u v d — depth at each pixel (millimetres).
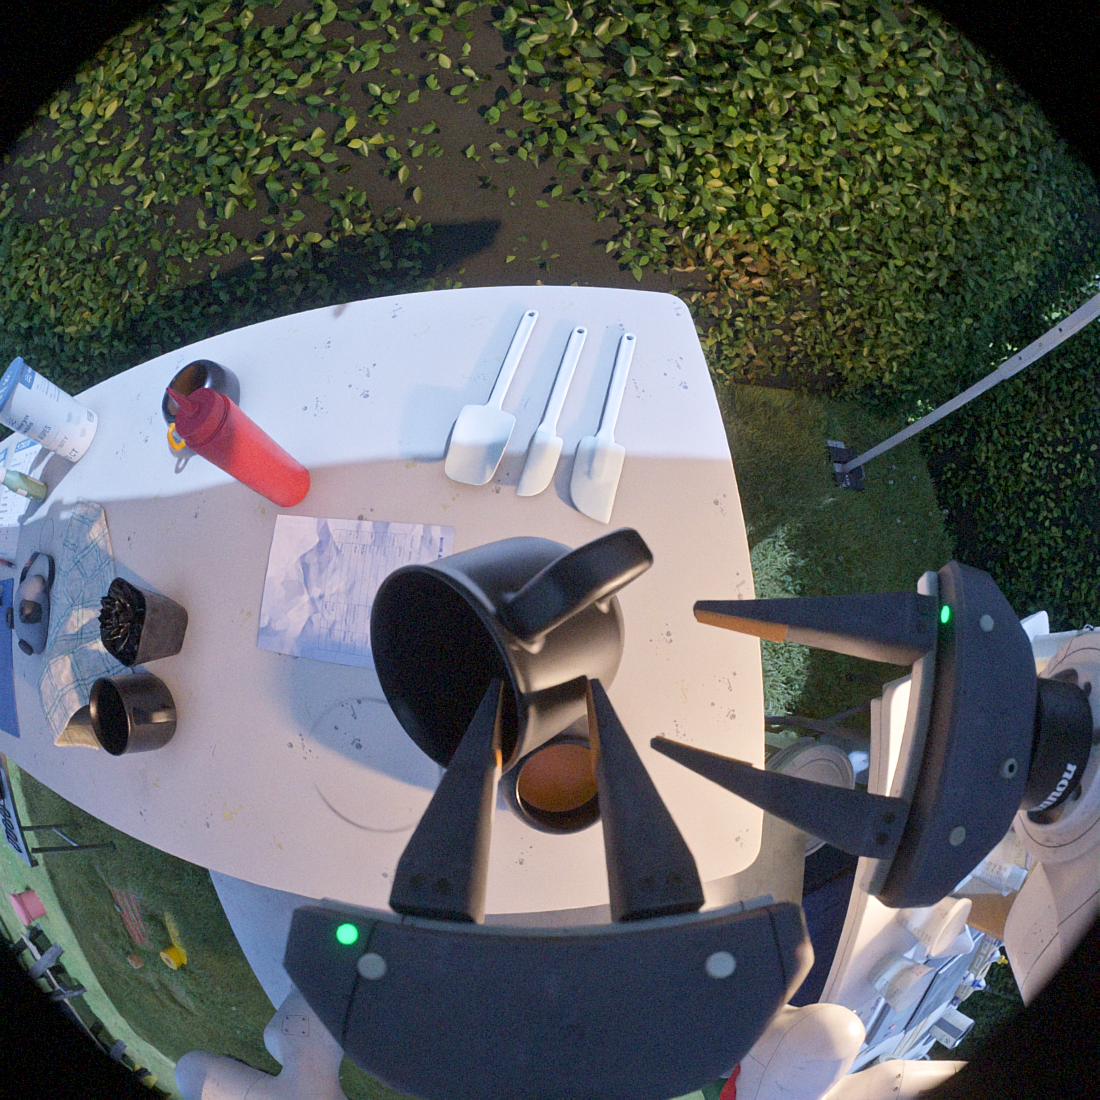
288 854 302
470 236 704
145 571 355
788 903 55
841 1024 115
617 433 425
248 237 555
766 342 1006
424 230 660
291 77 239
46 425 282
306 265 646
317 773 329
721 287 804
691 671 375
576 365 442
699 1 170
